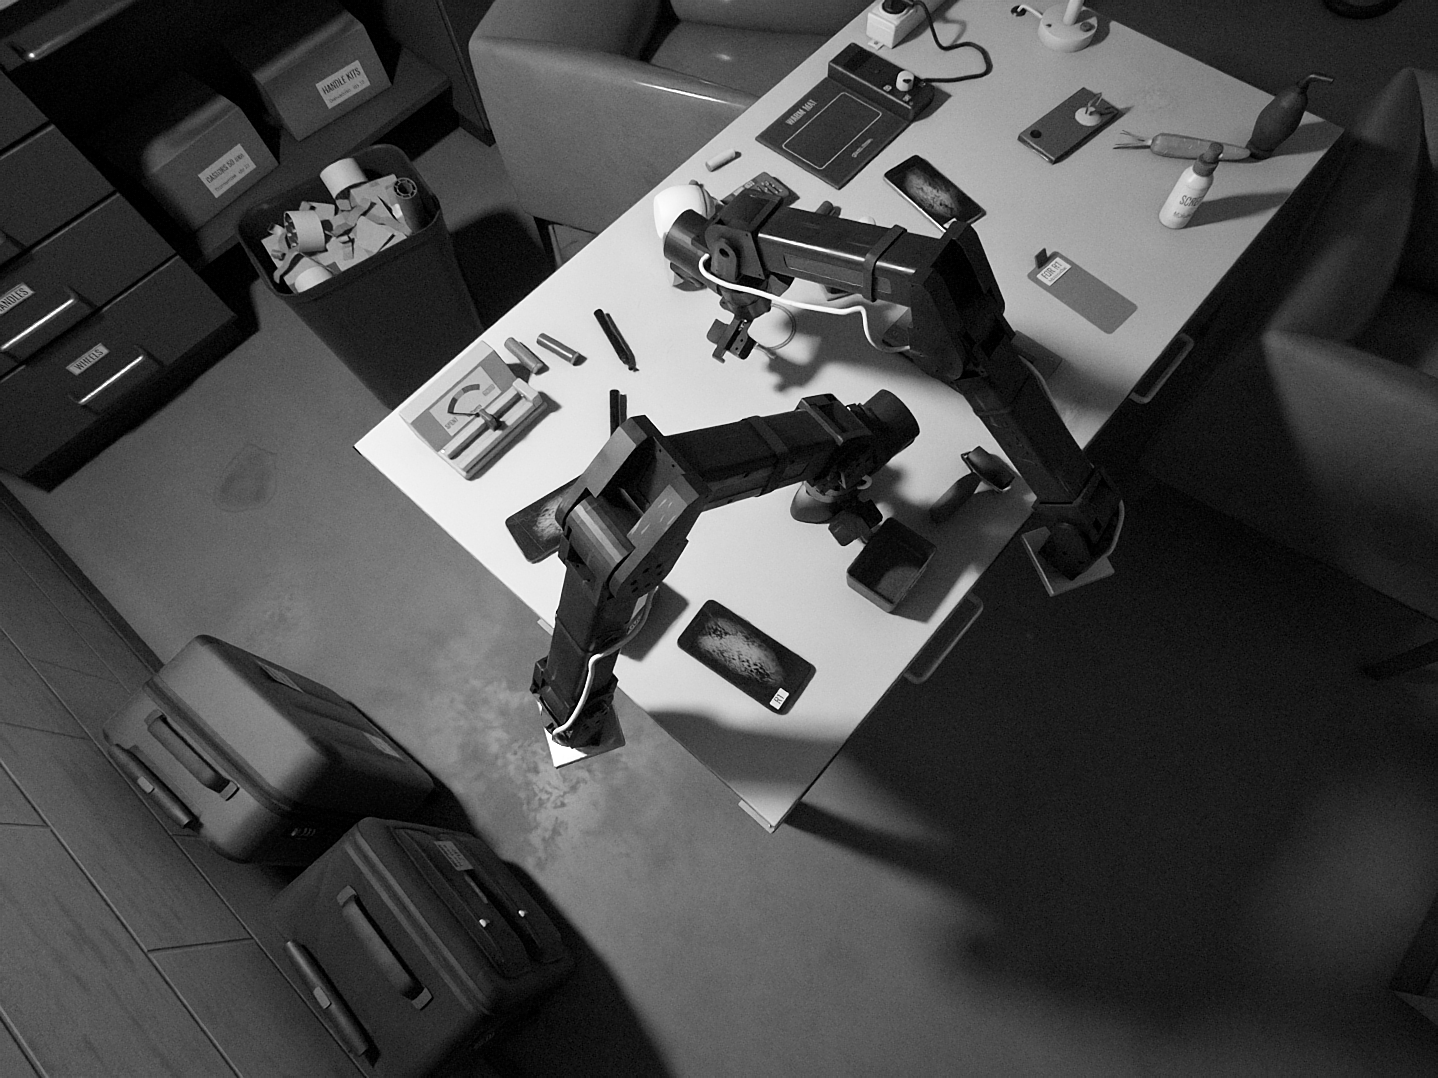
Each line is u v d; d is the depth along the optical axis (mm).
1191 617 1808
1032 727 1729
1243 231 1181
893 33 1323
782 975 1566
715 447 631
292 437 2063
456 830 1688
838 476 778
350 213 1691
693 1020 1542
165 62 2131
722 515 1036
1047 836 1645
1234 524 1888
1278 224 1590
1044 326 1129
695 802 1694
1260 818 1644
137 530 1977
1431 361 1455
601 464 607
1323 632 1785
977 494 1036
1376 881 1594
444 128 2460
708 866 1646
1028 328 1129
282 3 2253
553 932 1457
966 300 760
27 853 984
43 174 1576
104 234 1716
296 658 1840
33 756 1162
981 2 1385
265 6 2226
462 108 2307
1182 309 1133
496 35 1553
